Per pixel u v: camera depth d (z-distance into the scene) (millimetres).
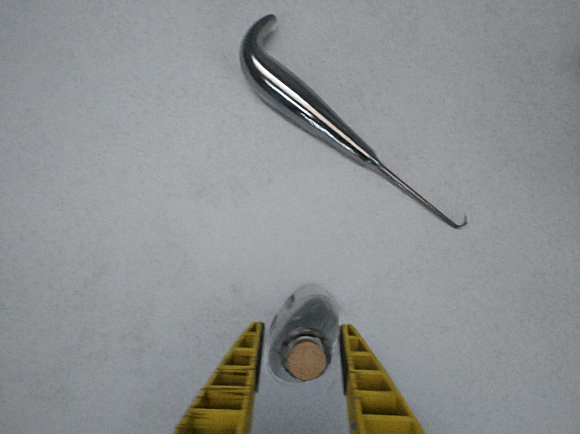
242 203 260
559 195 261
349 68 265
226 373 160
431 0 268
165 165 261
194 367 254
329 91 264
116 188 260
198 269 257
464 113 264
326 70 265
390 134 263
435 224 259
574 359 255
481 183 261
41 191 259
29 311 255
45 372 253
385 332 255
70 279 256
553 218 260
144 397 252
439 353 255
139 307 255
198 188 260
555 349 255
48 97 263
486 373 254
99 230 258
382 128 263
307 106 243
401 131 263
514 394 254
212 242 258
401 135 263
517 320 256
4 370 253
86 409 252
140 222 259
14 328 254
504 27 267
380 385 160
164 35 266
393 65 265
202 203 259
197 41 265
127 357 254
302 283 257
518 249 259
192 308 256
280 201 260
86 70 264
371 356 168
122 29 266
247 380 153
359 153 249
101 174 260
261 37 249
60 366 253
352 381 154
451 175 261
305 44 266
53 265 257
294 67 265
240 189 260
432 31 267
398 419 137
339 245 258
